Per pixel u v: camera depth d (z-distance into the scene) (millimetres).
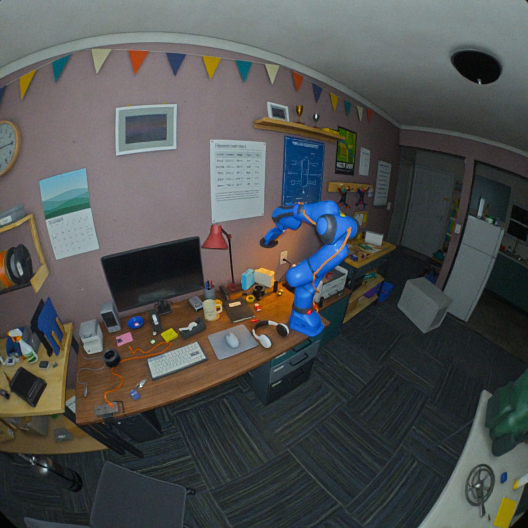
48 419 623
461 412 911
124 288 923
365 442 985
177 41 692
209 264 1407
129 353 892
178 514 356
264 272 1568
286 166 1458
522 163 866
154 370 810
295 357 1194
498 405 326
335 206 876
